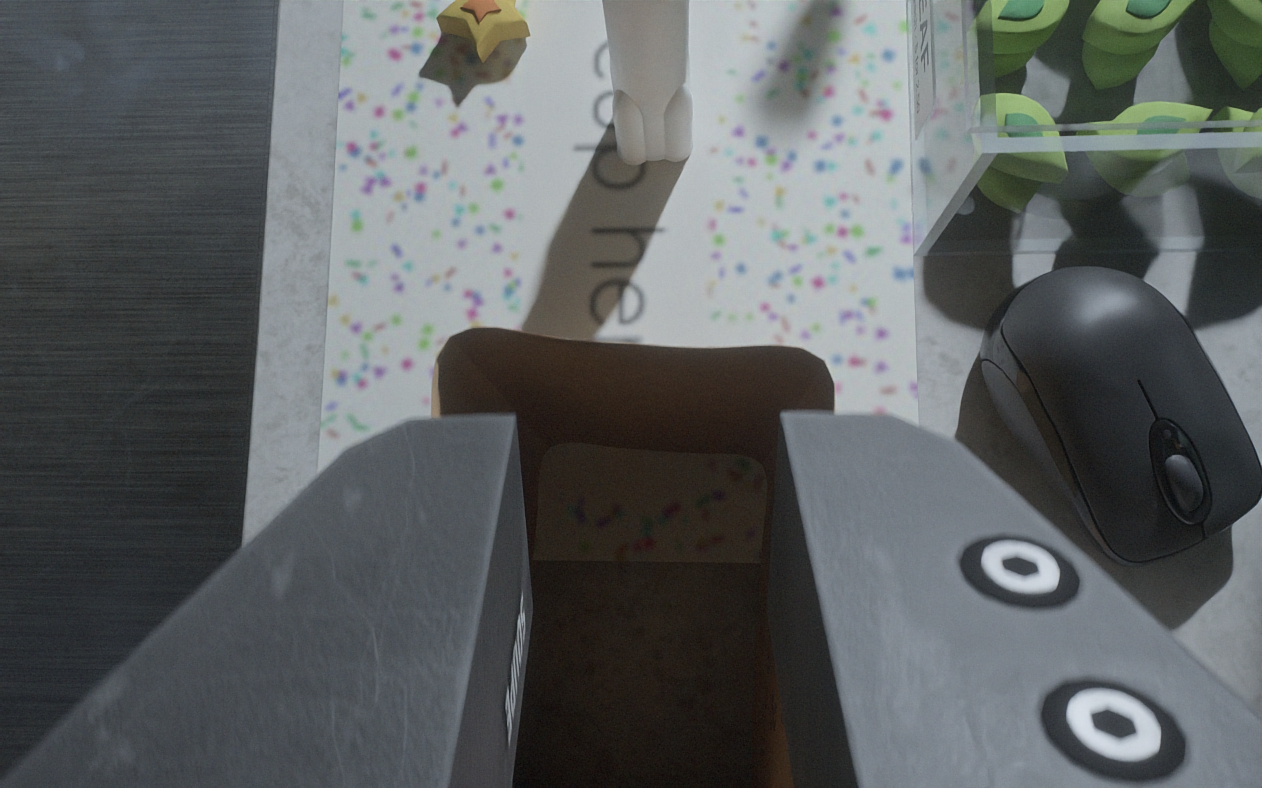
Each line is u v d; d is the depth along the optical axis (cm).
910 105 37.5
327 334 37.6
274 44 137.5
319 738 7.0
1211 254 35.8
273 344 37.7
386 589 8.2
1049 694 7.1
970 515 8.7
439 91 38.8
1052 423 32.6
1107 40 34.5
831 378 20.8
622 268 37.2
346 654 7.6
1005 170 34.5
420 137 38.6
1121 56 35.4
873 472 9.2
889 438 9.7
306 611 8.0
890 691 7.2
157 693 7.4
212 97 136.8
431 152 38.5
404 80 39.0
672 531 35.5
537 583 35.5
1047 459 32.9
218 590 8.3
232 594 8.2
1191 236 35.9
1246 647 33.6
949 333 36.0
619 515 35.7
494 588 8.7
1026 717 7.0
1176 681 7.2
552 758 34.5
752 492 35.5
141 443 129.5
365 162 38.6
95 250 134.4
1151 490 32.0
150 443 129.5
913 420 35.5
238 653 7.7
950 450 9.5
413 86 39.0
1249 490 32.6
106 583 126.9
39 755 7.0
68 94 138.4
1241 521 34.2
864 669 7.3
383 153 38.6
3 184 136.9
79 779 6.8
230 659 7.6
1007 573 8.1
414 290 37.6
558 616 35.3
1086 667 7.3
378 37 39.4
